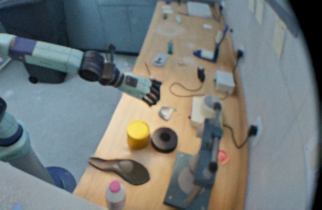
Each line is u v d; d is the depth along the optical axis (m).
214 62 0.816
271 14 0.230
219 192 0.502
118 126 0.866
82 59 0.584
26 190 0.736
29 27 1.940
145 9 1.699
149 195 0.631
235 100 0.647
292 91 0.189
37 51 0.593
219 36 0.700
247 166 0.441
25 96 2.651
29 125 2.283
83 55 0.588
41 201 0.686
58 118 2.178
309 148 0.115
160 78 0.930
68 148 1.890
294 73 0.171
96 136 1.846
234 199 0.454
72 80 2.490
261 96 0.393
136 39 2.072
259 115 0.406
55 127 2.115
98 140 1.811
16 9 1.797
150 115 0.828
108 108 1.991
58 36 2.146
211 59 0.829
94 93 2.200
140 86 0.562
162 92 0.872
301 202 0.112
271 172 0.270
